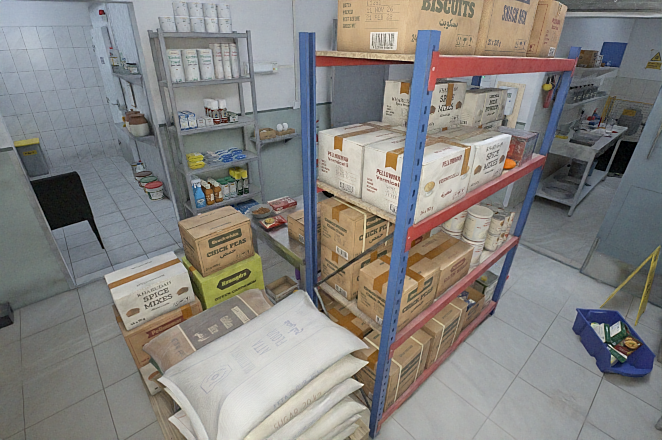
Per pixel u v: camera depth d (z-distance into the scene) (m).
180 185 2.904
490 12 1.131
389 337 1.291
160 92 2.520
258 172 3.442
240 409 0.937
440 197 1.152
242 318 1.566
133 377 1.945
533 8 1.347
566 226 3.739
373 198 1.207
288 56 3.171
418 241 1.813
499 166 1.475
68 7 4.588
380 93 4.046
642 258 2.534
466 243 1.711
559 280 2.853
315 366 1.097
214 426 0.940
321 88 3.580
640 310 2.342
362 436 1.557
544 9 1.391
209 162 2.793
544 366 2.065
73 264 2.925
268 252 3.172
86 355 2.068
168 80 2.318
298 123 3.551
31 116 4.772
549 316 2.462
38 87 4.703
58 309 2.421
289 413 1.082
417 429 1.716
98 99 5.277
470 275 1.756
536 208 4.150
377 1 0.937
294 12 3.015
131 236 3.376
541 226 3.728
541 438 1.666
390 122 1.528
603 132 4.149
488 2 1.119
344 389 1.288
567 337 2.278
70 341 2.161
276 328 1.196
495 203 2.067
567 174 4.861
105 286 2.673
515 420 1.755
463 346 2.210
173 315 1.613
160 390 1.734
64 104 4.995
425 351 1.736
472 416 1.778
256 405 0.958
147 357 1.596
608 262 2.730
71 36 4.740
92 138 5.423
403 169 0.975
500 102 1.807
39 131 4.904
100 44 4.331
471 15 1.082
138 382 1.917
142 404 1.797
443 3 0.962
